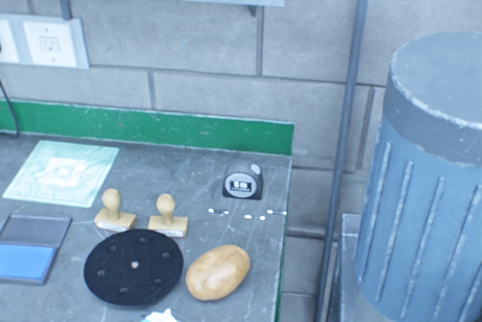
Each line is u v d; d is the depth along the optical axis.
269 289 0.902
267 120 1.098
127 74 1.094
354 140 1.115
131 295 0.862
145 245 0.936
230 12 0.982
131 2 0.996
